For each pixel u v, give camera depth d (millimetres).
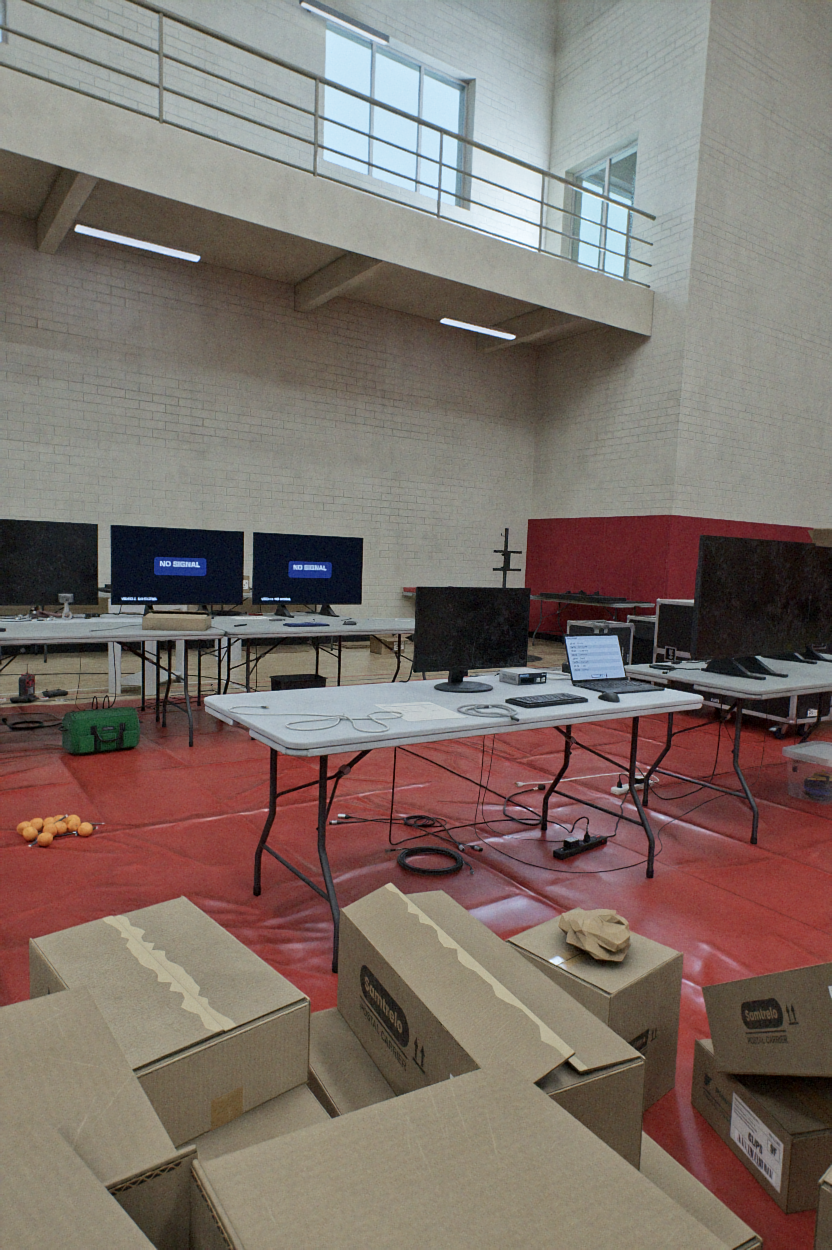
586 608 11631
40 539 5184
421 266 8492
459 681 3135
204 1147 1037
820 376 11982
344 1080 1477
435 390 11400
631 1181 452
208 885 2910
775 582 3823
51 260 8477
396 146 8266
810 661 4342
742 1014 1608
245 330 9737
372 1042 1537
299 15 9723
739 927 2736
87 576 5365
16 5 8084
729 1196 1574
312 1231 391
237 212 7325
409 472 11295
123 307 8925
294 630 5165
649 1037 1786
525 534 12657
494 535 12299
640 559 10776
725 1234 1176
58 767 4371
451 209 11236
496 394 12033
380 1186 425
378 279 9690
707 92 9918
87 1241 358
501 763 4799
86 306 8712
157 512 9364
